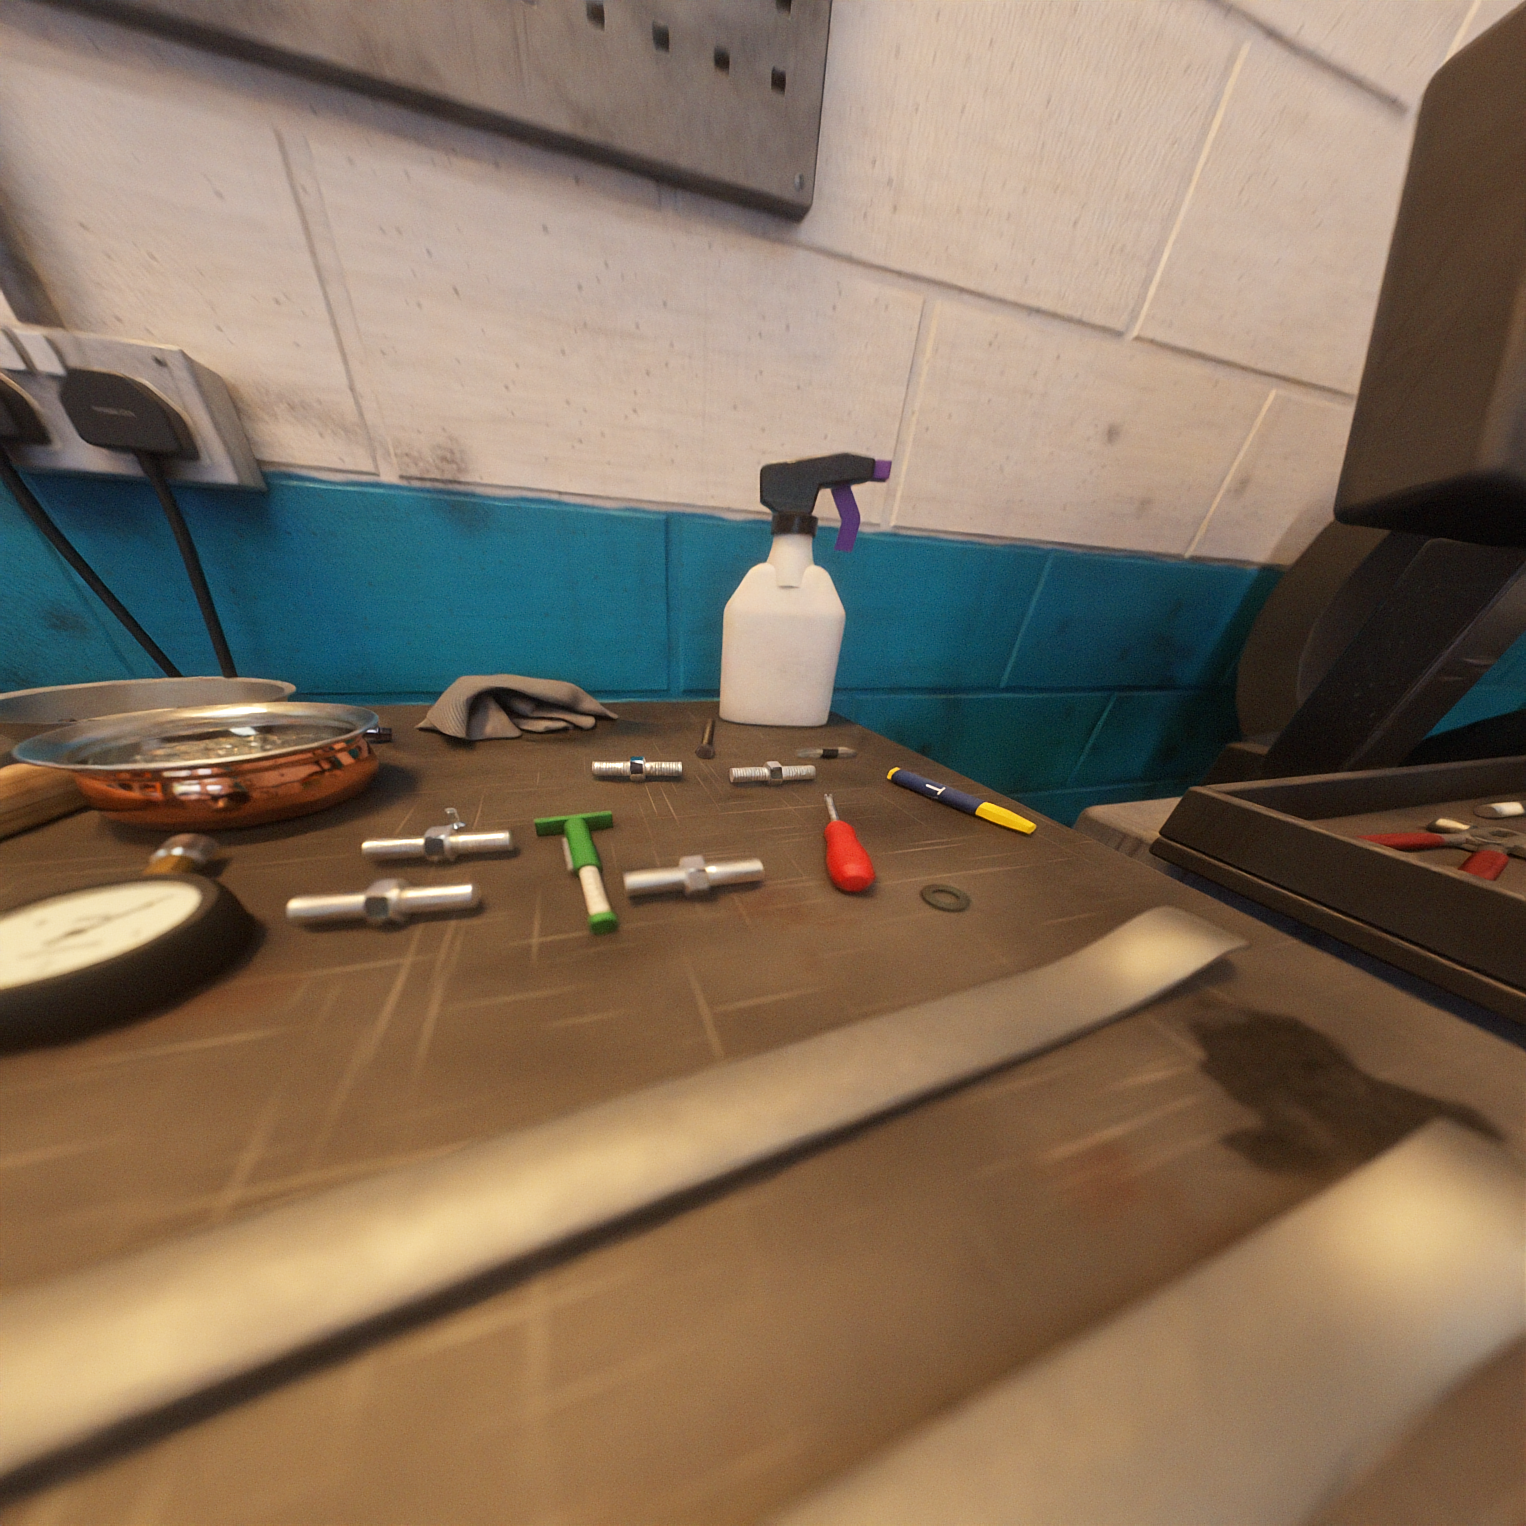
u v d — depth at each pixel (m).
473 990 0.153
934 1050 0.130
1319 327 0.547
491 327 0.371
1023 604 0.642
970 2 0.348
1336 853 0.273
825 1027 0.147
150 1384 0.068
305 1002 0.146
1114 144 0.412
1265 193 0.462
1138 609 0.701
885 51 0.350
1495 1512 0.072
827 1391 0.080
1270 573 0.736
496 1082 0.126
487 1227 0.087
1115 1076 0.136
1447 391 0.257
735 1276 0.092
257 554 0.406
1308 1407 0.076
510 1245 0.085
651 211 0.363
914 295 0.434
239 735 0.292
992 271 0.437
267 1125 0.113
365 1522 0.067
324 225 0.326
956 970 0.172
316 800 0.247
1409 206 0.262
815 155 0.355
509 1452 0.073
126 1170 0.103
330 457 0.386
